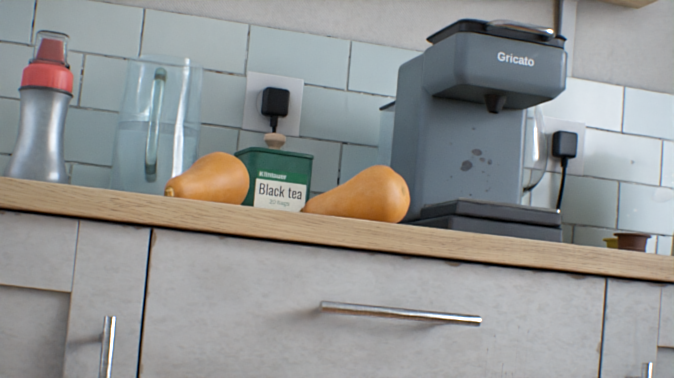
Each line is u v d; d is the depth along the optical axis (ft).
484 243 4.294
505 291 4.351
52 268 3.898
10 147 5.418
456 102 5.150
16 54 5.460
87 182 5.507
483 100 5.125
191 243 4.038
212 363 4.023
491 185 5.164
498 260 4.304
